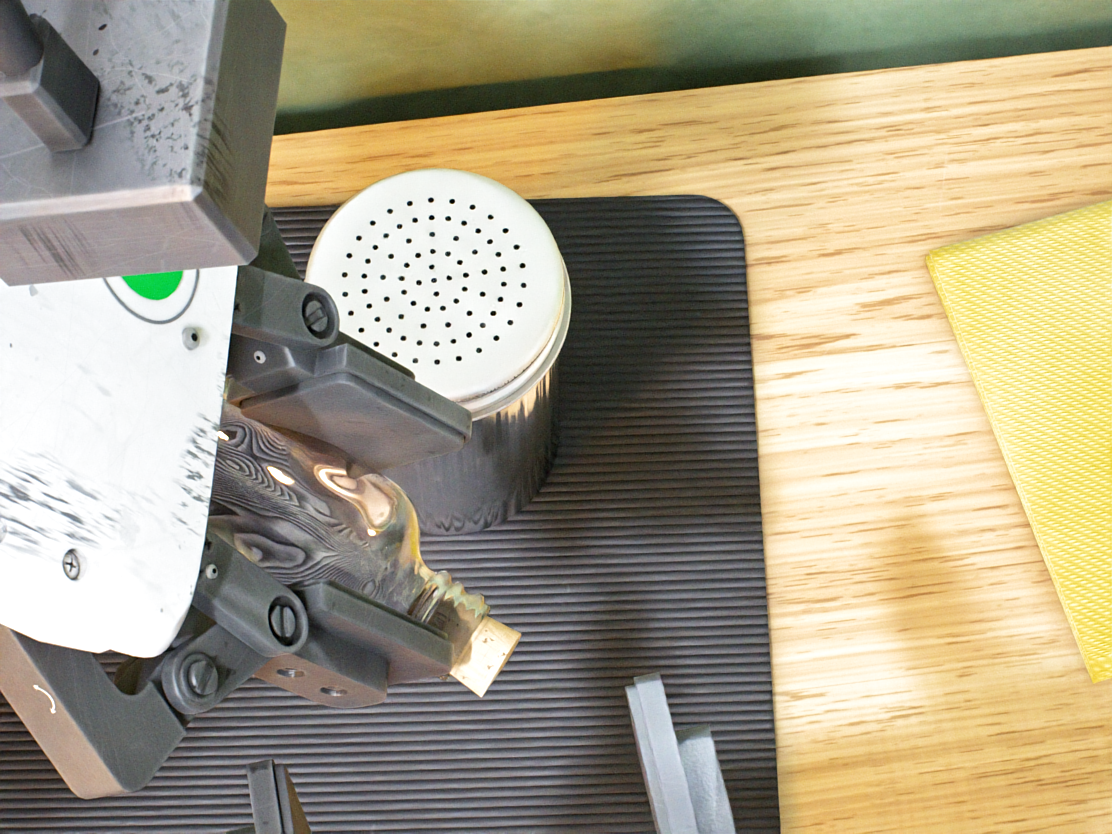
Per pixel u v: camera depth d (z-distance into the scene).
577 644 0.856
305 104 0.946
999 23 0.954
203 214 0.392
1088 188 0.922
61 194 0.393
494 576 0.865
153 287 0.491
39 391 0.463
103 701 0.484
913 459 0.885
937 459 0.885
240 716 0.847
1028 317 0.896
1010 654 0.860
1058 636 0.862
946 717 0.852
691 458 0.880
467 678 0.563
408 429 0.560
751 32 0.940
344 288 0.779
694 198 0.916
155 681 0.497
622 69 0.952
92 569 0.468
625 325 0.898
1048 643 0.861
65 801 0.836
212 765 0.841
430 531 0.867
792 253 0.912
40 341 0.465
